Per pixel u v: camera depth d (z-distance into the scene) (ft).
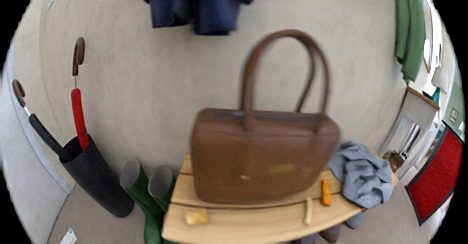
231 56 0.885
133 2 0.574
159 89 1.000
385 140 1.450
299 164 0.626
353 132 1.279
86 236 0.717
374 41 0.660
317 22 0.701
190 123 1.179
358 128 1.248
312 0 0.604
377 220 1.129
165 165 1.510
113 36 0.699
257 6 0.683
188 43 0.823
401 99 0.962
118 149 1.401
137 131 1.230
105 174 1.233
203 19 0.490
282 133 0.573
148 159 1.465
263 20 0.739
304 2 0.626
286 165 0.606
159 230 1.414
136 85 0.966
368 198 0.639
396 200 1.219
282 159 0.594
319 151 0.622
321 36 0.759
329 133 0.602
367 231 1.053
